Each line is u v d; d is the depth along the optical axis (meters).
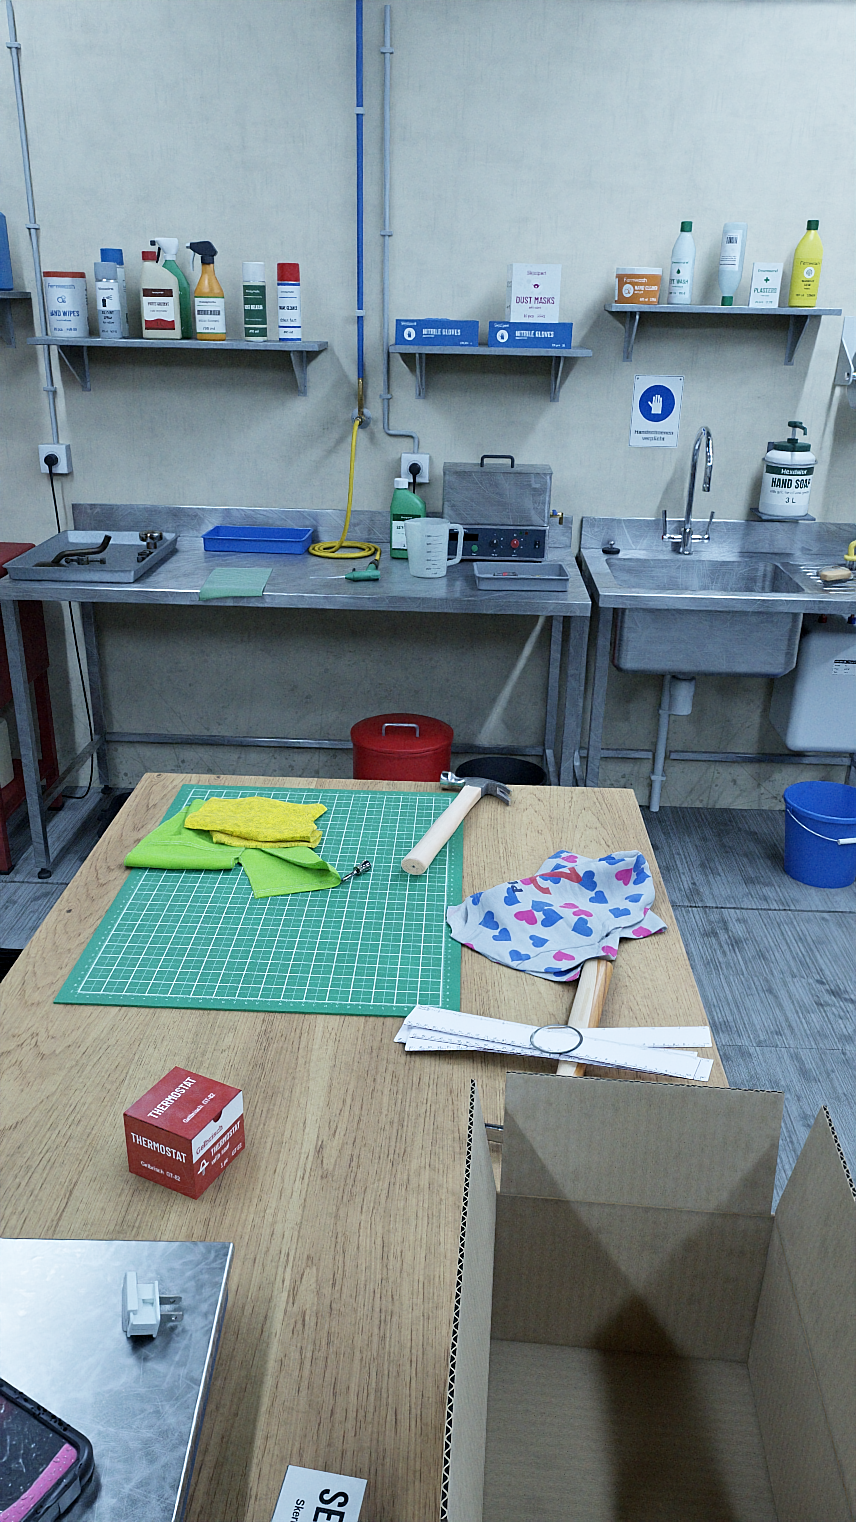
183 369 3.404
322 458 3.491
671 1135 0.767
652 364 3.345
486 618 3.670
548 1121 0.773
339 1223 0.951
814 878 3.377
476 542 3.293
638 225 3.201
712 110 3.082
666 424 3.407
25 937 3.040
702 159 3.130
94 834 3.622
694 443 3.344
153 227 3.254
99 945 1.342
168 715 3.850
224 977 1.284
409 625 3.690
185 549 3.424
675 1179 0.774
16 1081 1.114
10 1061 1.142
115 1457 0.699
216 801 1.707
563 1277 0.812
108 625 3.732
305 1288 0.888
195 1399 0.736
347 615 3.685
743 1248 0.786
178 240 3.265
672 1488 0.740
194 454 3.502
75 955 1.326
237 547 3.392
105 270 3.115
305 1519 0.679
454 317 3.316
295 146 3.158
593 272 3.253
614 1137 0.771
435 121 3.120
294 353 3.207
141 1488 0.681
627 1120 0.767
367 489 3.523
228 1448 0.764
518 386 3.384
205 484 3.537
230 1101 0.995
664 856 3.555
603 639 3.078
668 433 3.417
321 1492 0.695
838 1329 0.641
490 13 3.015
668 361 3.340
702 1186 0.773
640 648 3.136
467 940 1.365
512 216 3.205
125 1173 1.000
